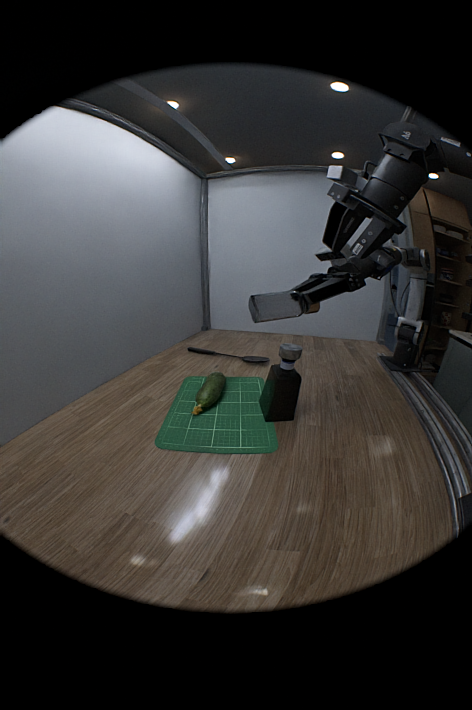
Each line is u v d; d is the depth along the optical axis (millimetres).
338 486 197
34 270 276
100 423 345
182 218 757
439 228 965
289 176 692
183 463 268
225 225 904
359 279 268
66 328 389
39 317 314
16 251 216
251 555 95
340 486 196
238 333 1039
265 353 759
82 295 421
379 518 110
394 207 129
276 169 674
